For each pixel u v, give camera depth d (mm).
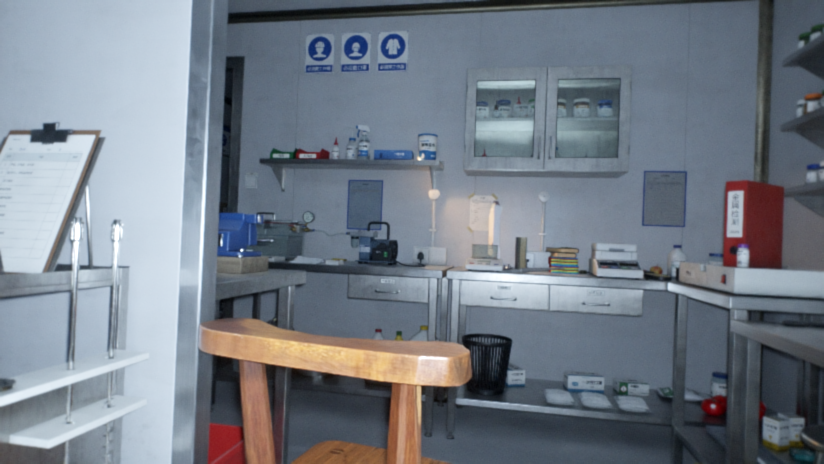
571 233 2980
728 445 1684
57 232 969
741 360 1668
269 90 3354
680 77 2885
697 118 2864
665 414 2385
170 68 1064
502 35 3076
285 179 3321
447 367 761
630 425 2801
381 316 3184
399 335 3006
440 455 2309
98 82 1095
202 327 924
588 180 2968
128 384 1068
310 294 3274
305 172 3296
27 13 1133
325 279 3257
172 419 1049
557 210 2997
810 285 1652
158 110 1067
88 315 1089
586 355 2951
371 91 3224
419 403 842
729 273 1735
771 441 2026
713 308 2831
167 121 1062
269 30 3362
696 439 2084
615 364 2921
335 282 3244
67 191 1003
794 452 1930
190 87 1053
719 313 2824
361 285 2606
